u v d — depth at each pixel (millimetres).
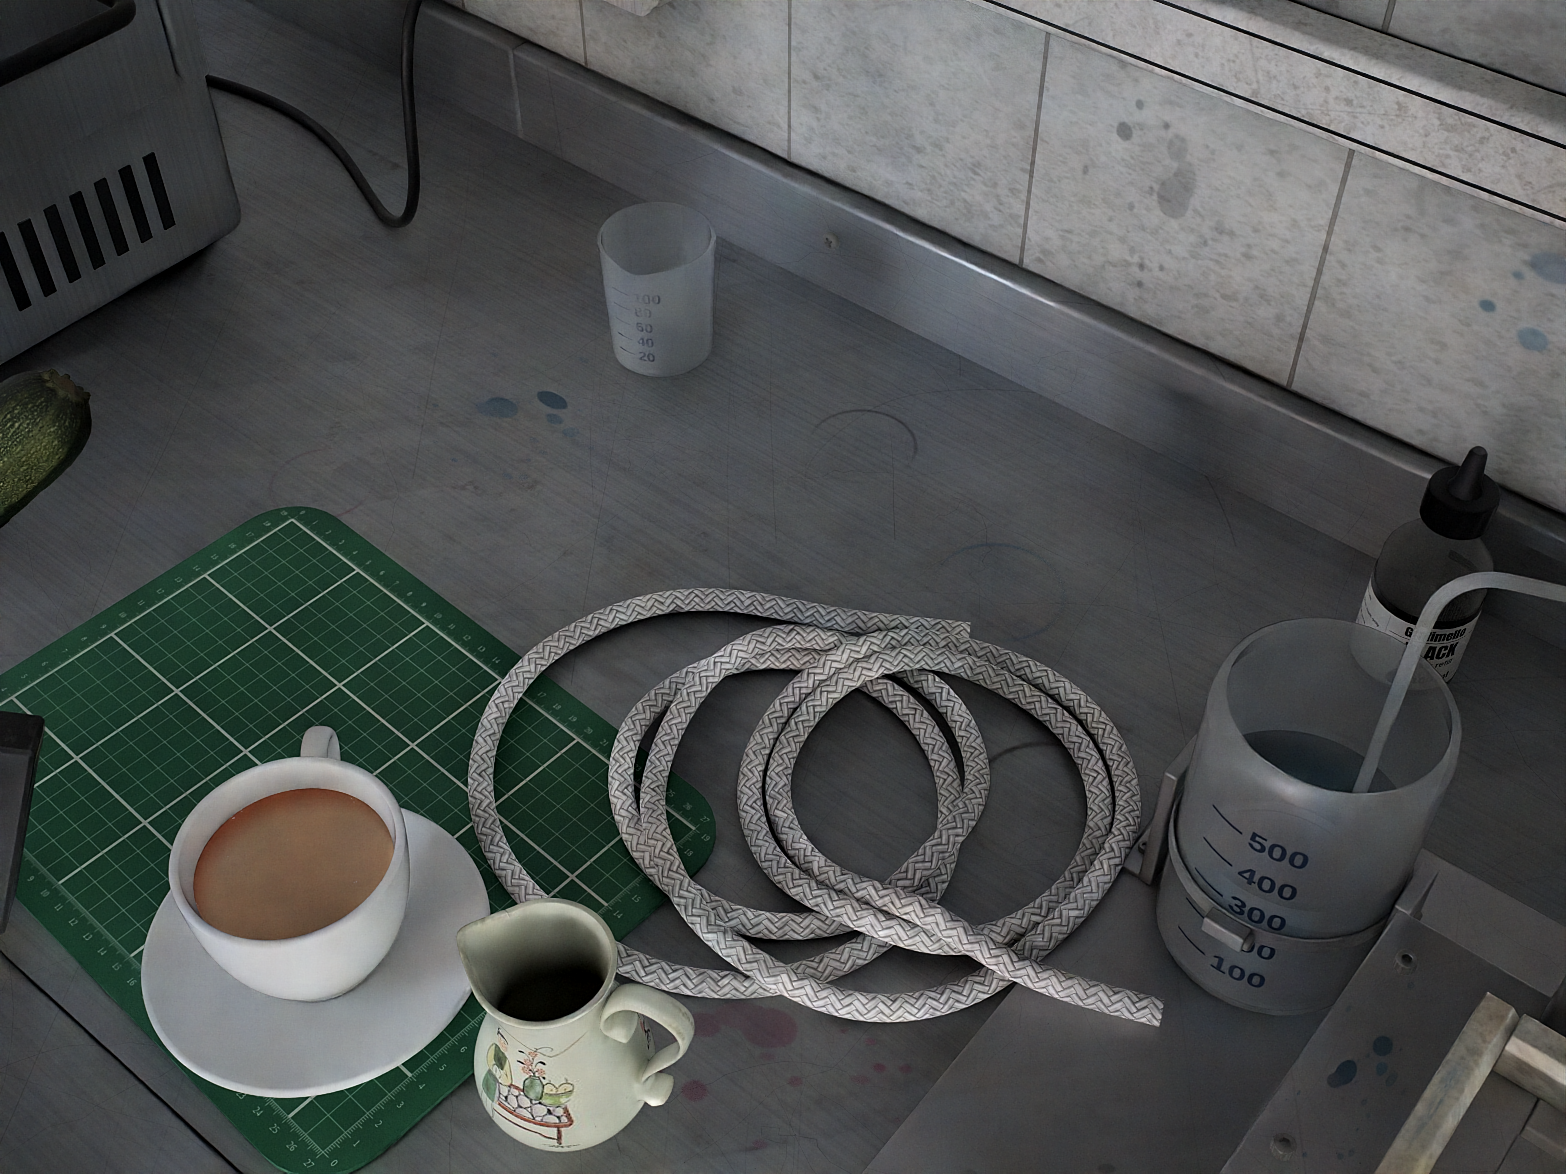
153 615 833
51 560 862
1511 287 747
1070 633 829
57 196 914
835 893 707
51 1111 669
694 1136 661
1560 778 772
